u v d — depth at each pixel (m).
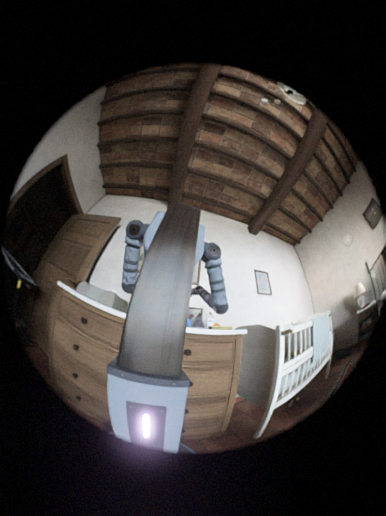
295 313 1.294
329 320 0.577
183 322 0.185
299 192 1.303
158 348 0.147
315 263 1.654
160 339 0.156
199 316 0.670
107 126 0.611
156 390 0.093
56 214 1.850
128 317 0.156
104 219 1.230
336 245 1.101
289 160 0.934
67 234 0.948
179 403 0.086
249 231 2.032
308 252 1.897
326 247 1.375
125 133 0.844
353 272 0.623
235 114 0.623
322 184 0.928
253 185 1.500
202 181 1.600
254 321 1.125
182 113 0.667
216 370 0.410
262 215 1.680
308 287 1.725
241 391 0.437
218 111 0.629
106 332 0.389
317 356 0.328
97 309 0.433
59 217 2.046
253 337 0.647
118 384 0.077
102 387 0.191
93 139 0.652
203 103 0.465
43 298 0.444
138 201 1.805
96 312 0.422
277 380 0.271
